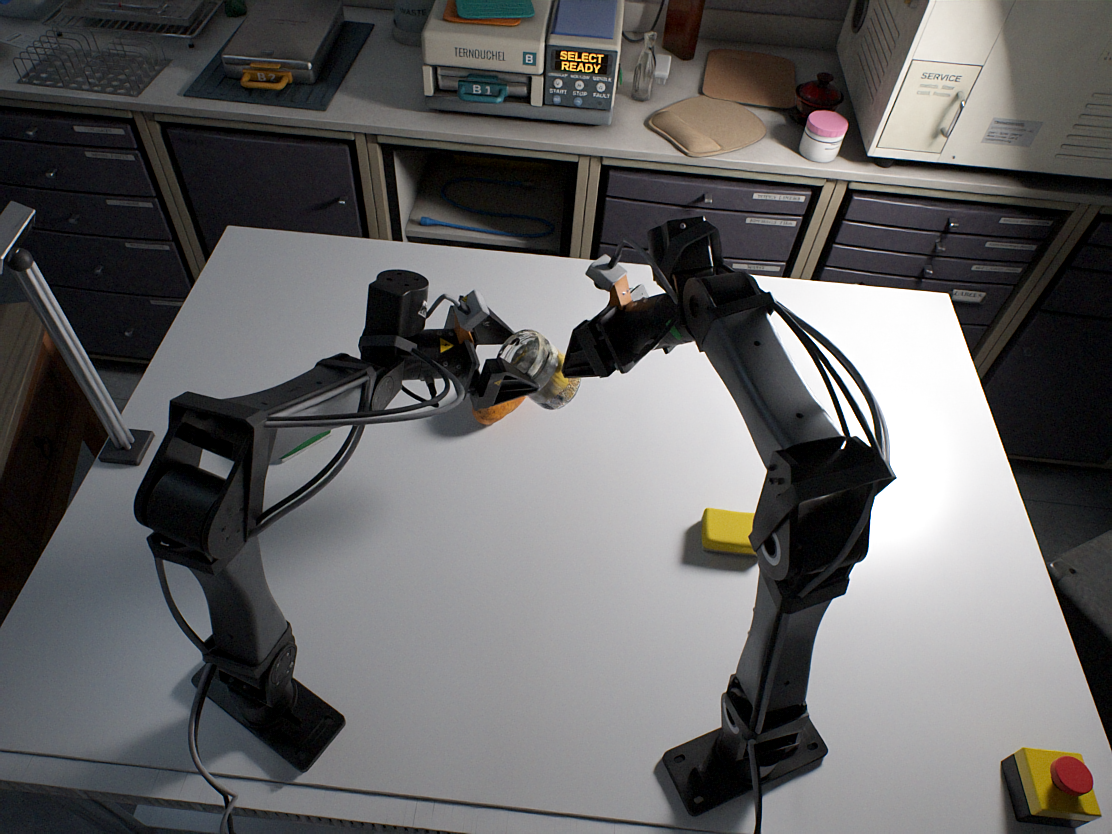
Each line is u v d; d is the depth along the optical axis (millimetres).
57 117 1680
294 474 1180
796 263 1762
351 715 959
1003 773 948
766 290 1493
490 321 1035
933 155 1523
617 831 892
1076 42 1342
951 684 1016
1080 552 1305
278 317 1391
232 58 1642
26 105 1658
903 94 1439
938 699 1002
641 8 1867
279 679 880
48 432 1427
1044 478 2239
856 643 1046
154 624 1021
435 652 1014
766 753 885
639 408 1292
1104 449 2102
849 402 684
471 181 2006
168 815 1390
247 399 731
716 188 1627
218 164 1714
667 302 881
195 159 1714
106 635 1009
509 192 1983
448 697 977
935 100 1441
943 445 1269
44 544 1355
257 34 1705
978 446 1271
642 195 1662
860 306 1476
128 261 1958
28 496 1330
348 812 893
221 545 678
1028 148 1492
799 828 899
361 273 1475
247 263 1479
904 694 1005
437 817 893
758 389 713
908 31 1395
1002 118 1454
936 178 1563
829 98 1603
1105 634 1222
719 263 890
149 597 1045
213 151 1691
